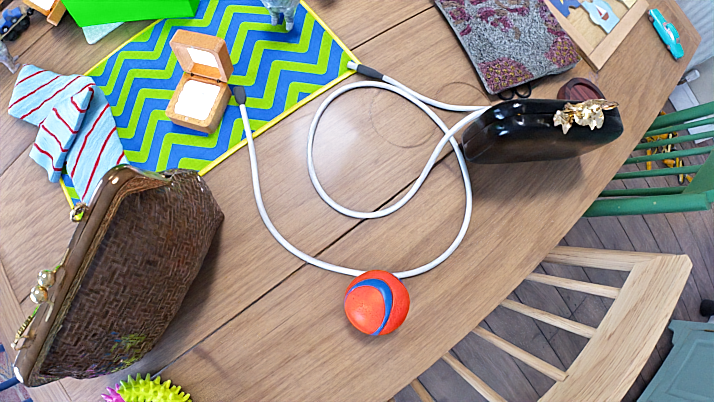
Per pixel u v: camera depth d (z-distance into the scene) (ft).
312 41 1.316
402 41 1.364
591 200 1.327
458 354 3.552
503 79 1.302
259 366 1.103
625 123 1.426
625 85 1.474
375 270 1.079
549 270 3.812
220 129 1.221
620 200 1.556
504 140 0.981
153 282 0.786
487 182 1.290
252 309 1.135
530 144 0.998
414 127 1.299
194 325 1.104
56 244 1.093
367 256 1.202
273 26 1.314
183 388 1.060
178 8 1.230
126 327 0.751
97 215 0.608
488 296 1.215
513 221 1.274
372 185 1.245
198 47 0.990
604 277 3.870
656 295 0.899
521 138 0.959
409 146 1.283
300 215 1.204
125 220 0.682
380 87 1.315
